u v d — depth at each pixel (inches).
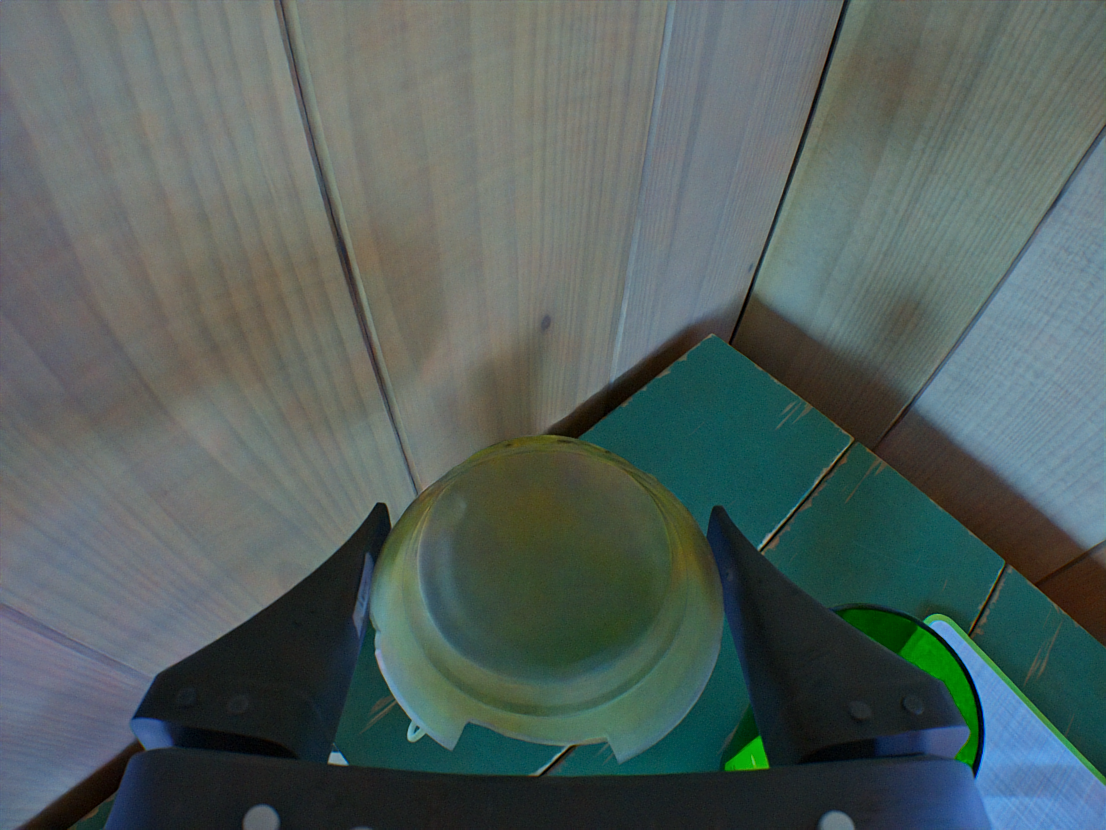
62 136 4.76
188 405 8.13
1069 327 13.95
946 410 18.77
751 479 16.73
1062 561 17.62
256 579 11.96
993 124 12.77
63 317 5.91
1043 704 12.77
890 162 15.69
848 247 18.46
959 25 11.95
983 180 13.83
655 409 18.07
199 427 8.52
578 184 11.45
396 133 7.86
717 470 16.88
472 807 3.33
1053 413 15.58
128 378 7.10
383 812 3.27
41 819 10.95
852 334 20.26
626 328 17.16
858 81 14.95
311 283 8.47
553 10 8.19
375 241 8.87
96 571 8.48
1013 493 18.11
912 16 12.69
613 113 10.75
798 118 16.35
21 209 4.86
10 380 5.77
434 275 10.29
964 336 16.89
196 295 7.18
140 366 7.14
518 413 15.79
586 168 11.29
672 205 14.52
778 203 19.41
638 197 13.42
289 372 9.24
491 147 9.27
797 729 4.17
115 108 5.00
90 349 6.43
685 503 16.24
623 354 18.17
